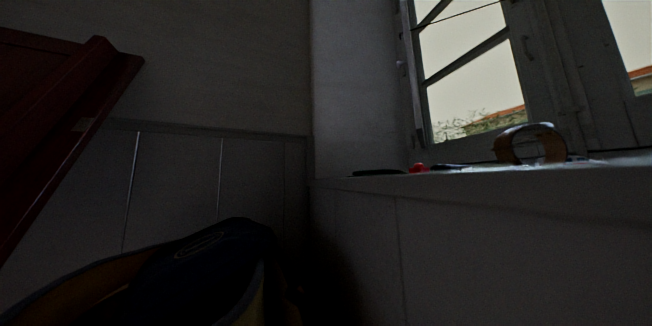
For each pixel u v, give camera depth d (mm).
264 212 543
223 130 523
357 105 708
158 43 507
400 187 168
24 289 336
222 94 559
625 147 276
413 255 165
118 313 189
